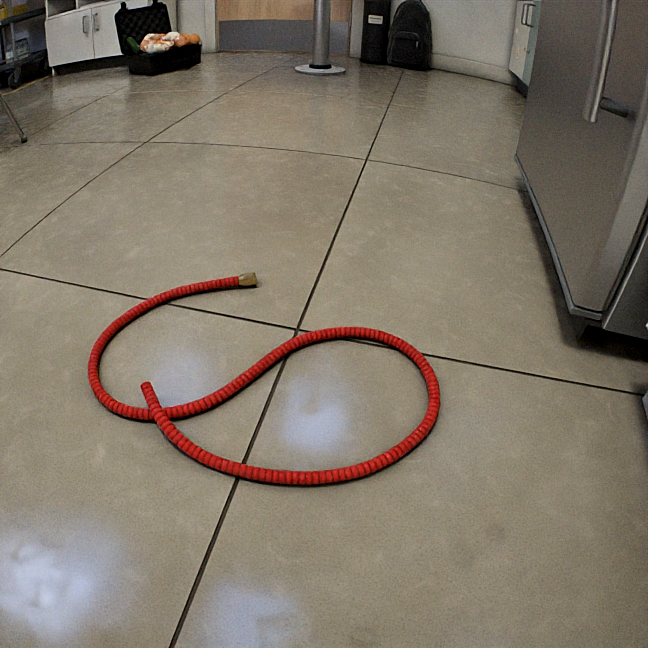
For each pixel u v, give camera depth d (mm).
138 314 581
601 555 338
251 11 2198
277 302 614
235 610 318
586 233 496
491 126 1349
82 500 381
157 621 302
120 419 460
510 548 358
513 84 2109
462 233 776
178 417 468
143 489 399
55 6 2078
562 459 431
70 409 463
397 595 331
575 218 540
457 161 1050
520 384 514
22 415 449
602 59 340
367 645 297
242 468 412
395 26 1976
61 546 340
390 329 582
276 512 392
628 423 461
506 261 716
